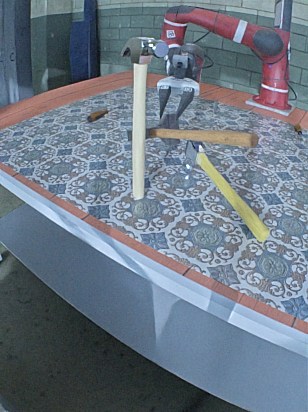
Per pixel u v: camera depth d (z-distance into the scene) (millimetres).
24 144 835
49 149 805
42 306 1271
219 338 955
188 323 1008
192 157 670
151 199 623
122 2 2116
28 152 789
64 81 2807
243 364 862
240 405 732
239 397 757
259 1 1576
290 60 1708
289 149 895
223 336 961
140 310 1047
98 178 682
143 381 1012
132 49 450
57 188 641
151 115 1061
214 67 2056
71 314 1256
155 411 901
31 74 2839
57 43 2487
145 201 616
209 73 2105
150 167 735
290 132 1034
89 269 1196
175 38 1090
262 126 1052
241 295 429
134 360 1092
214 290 437
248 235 542
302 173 764
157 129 618
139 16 2123
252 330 443
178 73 714
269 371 831
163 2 1947
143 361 1091
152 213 584
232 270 469
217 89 1504
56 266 1192
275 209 615
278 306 407
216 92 1441
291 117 1213
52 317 1228
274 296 424
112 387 978
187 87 701
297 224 575
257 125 1055
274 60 1170
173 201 621
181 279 466
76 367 1034
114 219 563
